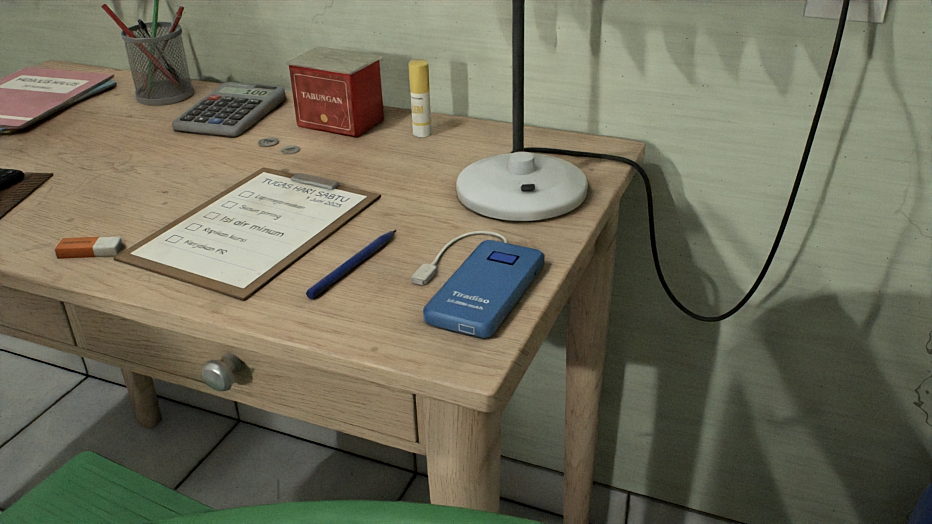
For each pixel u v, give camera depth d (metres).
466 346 0.742
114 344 0.920
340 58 1.127
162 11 1.327
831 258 1.103
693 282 1.198
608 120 1.129
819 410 1.221
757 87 1.034
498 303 0.768
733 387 1.258
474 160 1.063
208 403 1.783
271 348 0.764
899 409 1.171
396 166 1.054
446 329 0.764
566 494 1.375
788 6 0.976
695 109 1.076
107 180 1.039
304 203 0.966
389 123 1.170
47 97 1.247
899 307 1.100
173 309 0.801
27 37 1.467
